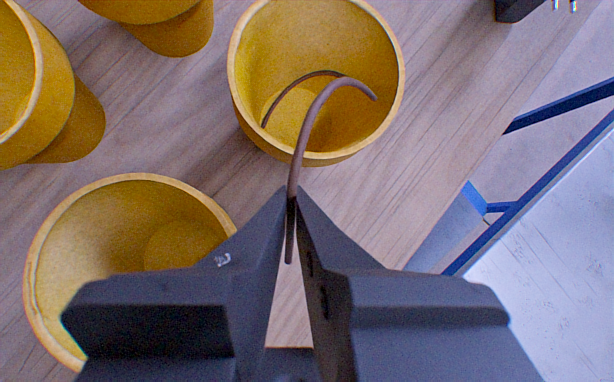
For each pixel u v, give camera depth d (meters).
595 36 1.433
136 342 0.054
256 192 0.287
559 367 0.363
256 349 0.084
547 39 0.340
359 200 0.299
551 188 0.382
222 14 0.297
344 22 0.216
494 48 0.331
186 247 0.272
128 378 0.054
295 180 0.114
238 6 0.300
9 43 0.223
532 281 0.368
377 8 0.318
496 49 0.331
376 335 0.050
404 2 0.322
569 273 0.374
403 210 0.304
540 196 0.384
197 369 0.056
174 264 0.270
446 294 0.050
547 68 0.337
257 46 0.218
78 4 0.282
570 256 0.376
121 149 0.276
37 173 0.266
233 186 0.285
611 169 0.394
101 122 0.265
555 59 0.339
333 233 0.089
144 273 0.054
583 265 0.378
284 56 0.251
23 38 0.217
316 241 0.085
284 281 0.284
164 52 0.276
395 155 0.307
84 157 0.272
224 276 0.052
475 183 1.298
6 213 0.260
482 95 0.325
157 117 0.282
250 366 0.078
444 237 0.921
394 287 0.051
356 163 0.302
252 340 0.077
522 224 0.372
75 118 0.220
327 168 0.298
